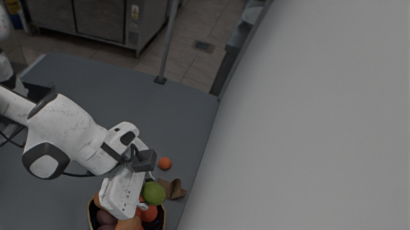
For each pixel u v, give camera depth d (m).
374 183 0.085
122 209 0.445
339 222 0.092
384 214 0.077
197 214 0.495
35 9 2.434
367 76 0.119
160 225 0.717
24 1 2.419
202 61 2.537
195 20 2.924
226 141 0.476
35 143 0.385
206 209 0.420
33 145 0.390
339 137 0.115
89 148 0.388
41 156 0.387
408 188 0.075
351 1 0.184
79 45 2.653
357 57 0.136
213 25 2.877
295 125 0.170
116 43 2.391
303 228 0.115
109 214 0.704
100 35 2.401
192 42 2.704
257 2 1.398
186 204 0.791
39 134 0.365
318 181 0.117
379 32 0.131
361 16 0.158
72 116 0.348
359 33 0.148
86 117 0.367
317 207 0.110
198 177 0.757
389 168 0.083
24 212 0.804
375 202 0.082
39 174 0.433
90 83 1.064
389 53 0.115
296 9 0.338
